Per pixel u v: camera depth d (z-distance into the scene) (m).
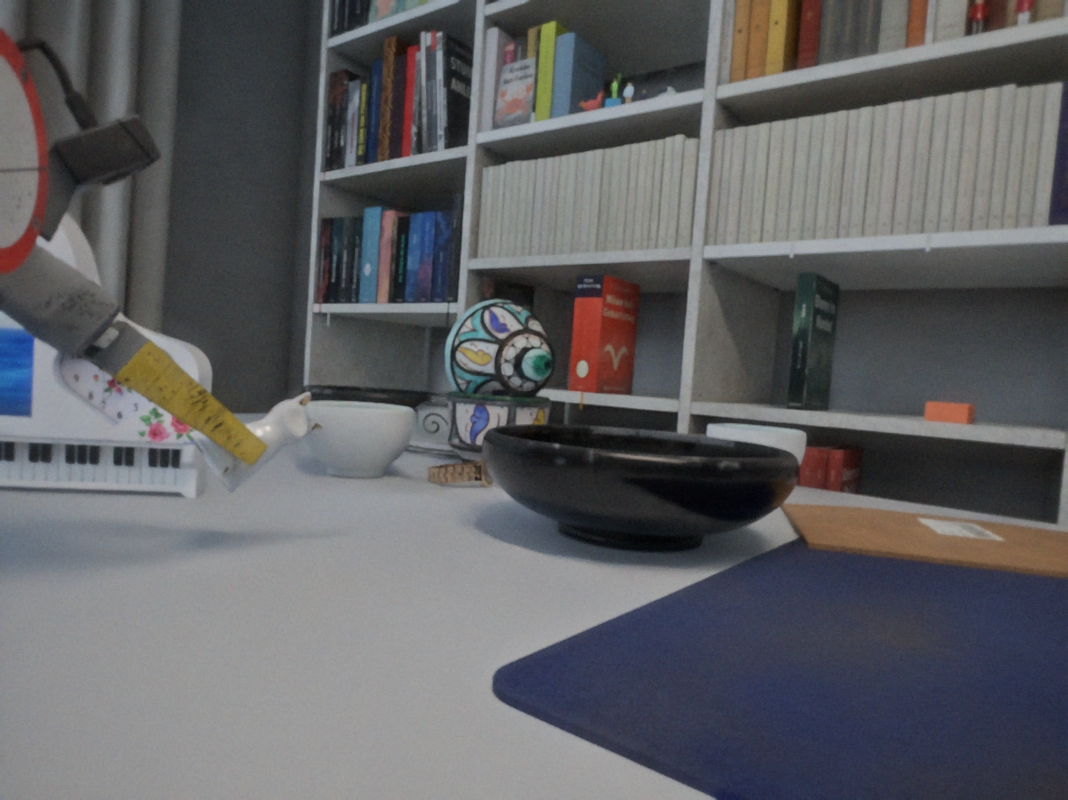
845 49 1.019
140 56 1.894
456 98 1.514
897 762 0.228
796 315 1.059
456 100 1.514
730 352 1.268
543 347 0.815
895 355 1.354
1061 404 1.202
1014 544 0.585
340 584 0.383
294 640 0.303
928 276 1.165
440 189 1.740
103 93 1.807
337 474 0.738
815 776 0.216
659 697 0.263
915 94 1.062
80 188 0.357
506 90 1.409
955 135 0.937
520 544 0.501
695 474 0.435
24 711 0.230
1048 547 0.582
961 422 0.932
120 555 0.408
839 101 1.107
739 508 0.455
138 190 1.902
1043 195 0.880
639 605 0.383
